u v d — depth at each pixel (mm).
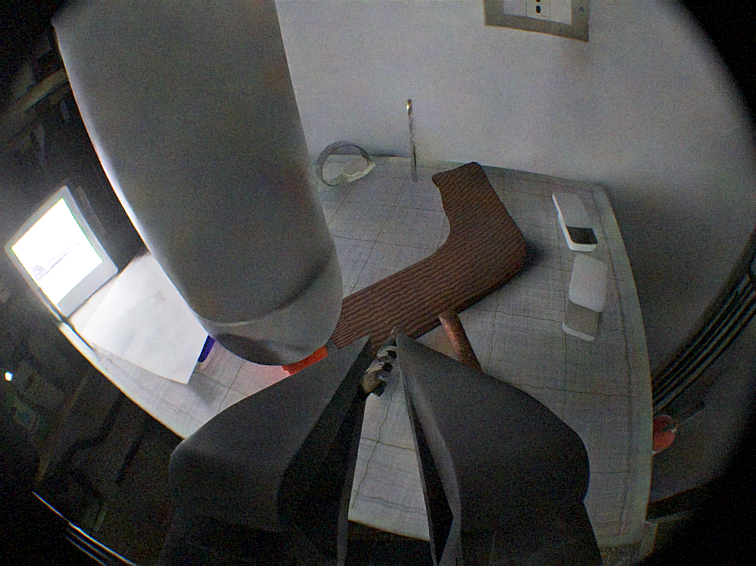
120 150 70
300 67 370
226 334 136
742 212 240
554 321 226
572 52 250
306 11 307
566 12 214
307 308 141
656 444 547
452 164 401
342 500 65
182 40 57
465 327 235
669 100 224
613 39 214
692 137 234
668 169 283
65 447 760
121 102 60
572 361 201
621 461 141
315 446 51
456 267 272
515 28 253
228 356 239
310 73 374
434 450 50
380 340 232
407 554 678
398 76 348
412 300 253
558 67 271
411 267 277
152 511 757
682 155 259
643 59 210
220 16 60
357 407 87
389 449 181
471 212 320
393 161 418
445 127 379
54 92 270
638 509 112
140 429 975
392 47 321
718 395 456
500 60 293
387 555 682
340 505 63
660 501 510
